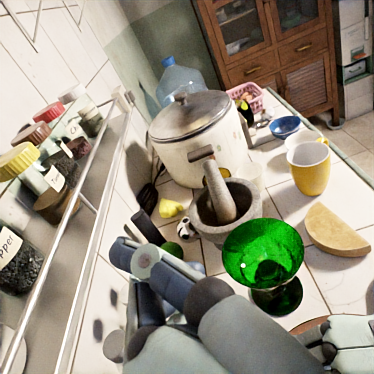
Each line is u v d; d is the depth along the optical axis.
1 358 0.164
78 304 0.210
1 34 0.434
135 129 0.986
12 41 0.457
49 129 0.327
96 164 0.395
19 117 0.406
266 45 1.565
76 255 0.249
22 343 0.188
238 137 0.711
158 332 0.076
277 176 0.685
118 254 0.107
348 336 0.199
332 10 1.592
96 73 0.812
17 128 0.393
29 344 0.192
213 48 1.555
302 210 0.574
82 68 0.718
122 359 0.295
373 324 0.201
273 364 0.059
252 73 1.663
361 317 0.212
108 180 0.343
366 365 0.183
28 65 0.479
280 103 0.961
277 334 0.066
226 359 0.063
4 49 0.429
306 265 0.482
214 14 1.445
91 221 0.283
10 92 0.406
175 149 0.671
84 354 0.353
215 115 0.644
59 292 0.221
